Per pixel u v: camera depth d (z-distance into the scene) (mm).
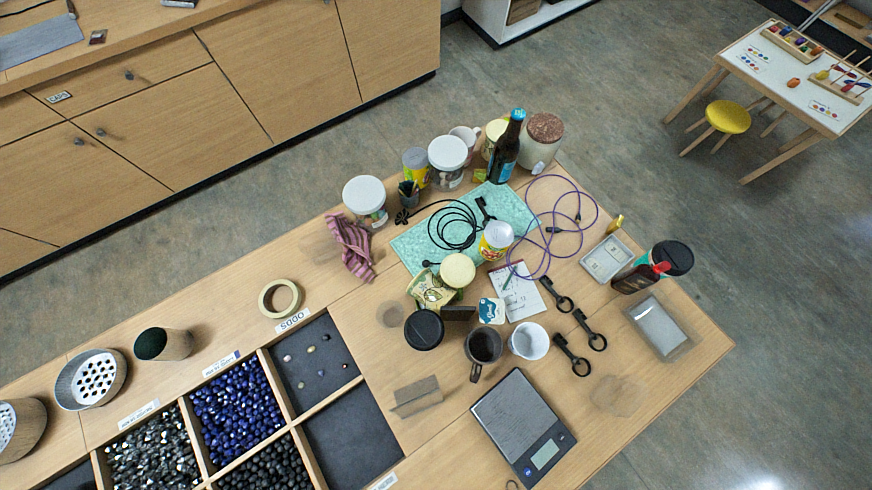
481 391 737
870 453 1457
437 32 1973
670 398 732
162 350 750
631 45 2473
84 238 1807
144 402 727
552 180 953
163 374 749
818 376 1580
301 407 757
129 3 1260
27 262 1661
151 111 1434
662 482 1415
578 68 2378
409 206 904
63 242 1686
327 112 1983
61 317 1683
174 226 1883
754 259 1811
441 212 907
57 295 1727
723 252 1827
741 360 1607
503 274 835
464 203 913
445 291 734
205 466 683
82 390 736
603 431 707
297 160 2062
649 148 2102
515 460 658
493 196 927
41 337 1644
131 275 1770
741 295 1732
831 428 1495
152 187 1723
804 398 1542
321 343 812
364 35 1719
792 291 1741
